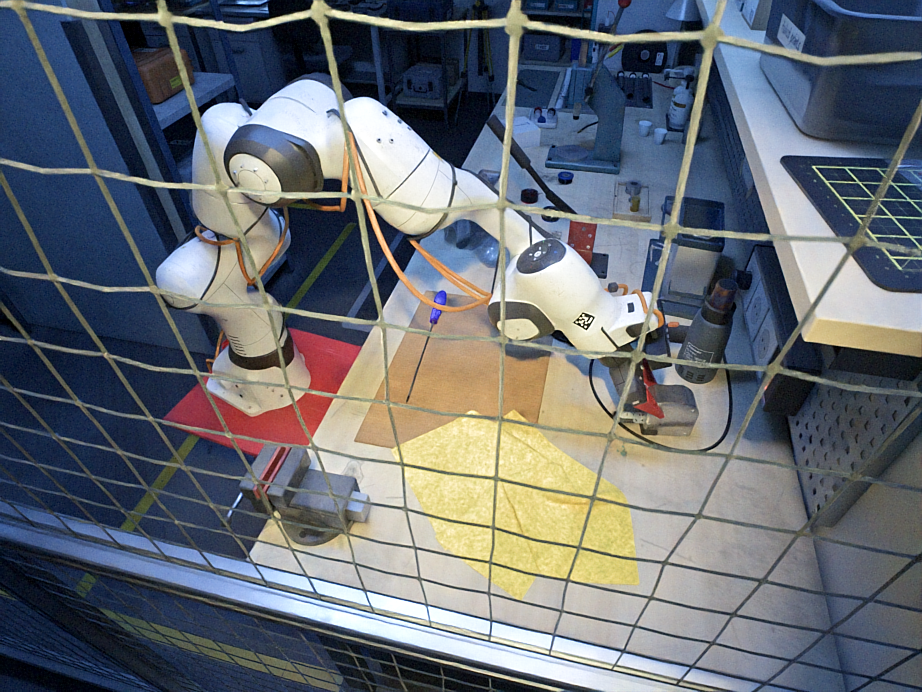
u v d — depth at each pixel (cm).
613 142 158.2
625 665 46.5
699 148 174.6
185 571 53.4
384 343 24.0
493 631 48.6
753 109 52.0
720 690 45.6
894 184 40.3
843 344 30.4
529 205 147.9
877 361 56.4
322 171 67.5
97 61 152.7
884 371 57.1
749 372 102.0
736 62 62.9
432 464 86.9
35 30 147.1
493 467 85.4
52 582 72.3
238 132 63.1
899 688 55.3
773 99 54.1
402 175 65.9
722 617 70.0
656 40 13.7
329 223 313.0
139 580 53.3
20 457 195.6
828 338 30.3
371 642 50.3
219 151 70.4
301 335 128.7
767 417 94.1
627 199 147.8
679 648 67.4
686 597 71.9
